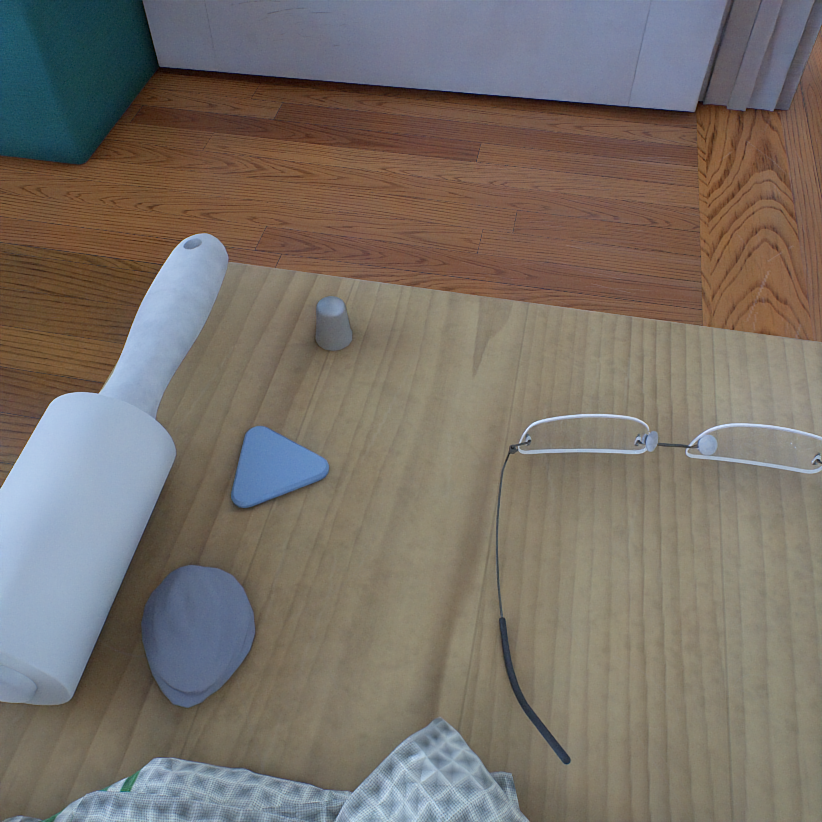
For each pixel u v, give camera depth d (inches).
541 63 54.84
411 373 15.01
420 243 47.85
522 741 10.87
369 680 11.39
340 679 11.40
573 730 10.95
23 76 48.53
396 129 55.41
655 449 13.90
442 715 11.09
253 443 13.81
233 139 54.72
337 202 50.34
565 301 44.71
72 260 47.00
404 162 52.99
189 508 13.18
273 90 58.63
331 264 46.71
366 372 15.03
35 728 10.99
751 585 12.29
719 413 14.39
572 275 46.04
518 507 13.18
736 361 15.17
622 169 52.42
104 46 53.11
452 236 48.24
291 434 14.13
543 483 13.47
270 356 15.29
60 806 10.38
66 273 46.29
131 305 44.62
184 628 11.16
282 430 14.18
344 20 54.81
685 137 54.69
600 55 53.77
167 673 10.91
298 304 16.18
